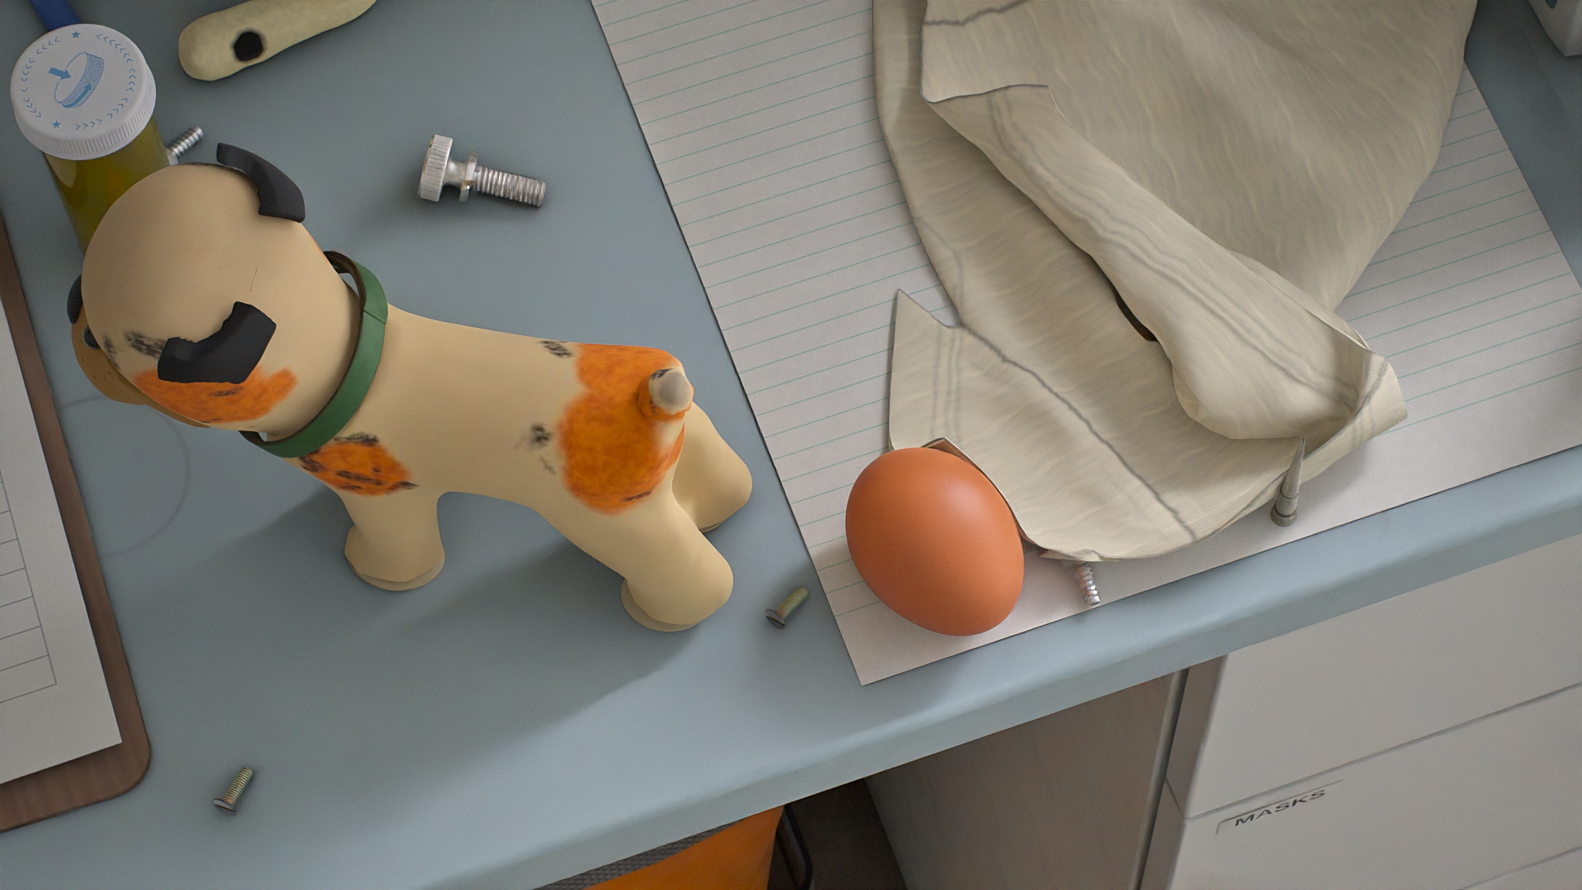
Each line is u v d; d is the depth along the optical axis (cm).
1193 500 103.0
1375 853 131.9
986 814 159.0
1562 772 131.1
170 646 101.9
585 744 100.5
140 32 110.6
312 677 101.4
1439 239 106.9
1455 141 108.3
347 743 100.6
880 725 100.6
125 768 100.0
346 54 110.2
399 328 95.5
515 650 101.7
